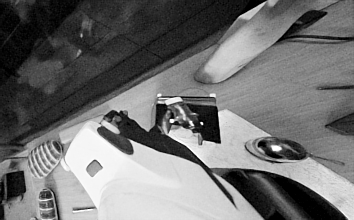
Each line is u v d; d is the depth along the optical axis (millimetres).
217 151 260
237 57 219
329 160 186
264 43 193
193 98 251
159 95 291
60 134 509
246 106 255
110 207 72
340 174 177
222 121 269
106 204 76
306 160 197
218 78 276
